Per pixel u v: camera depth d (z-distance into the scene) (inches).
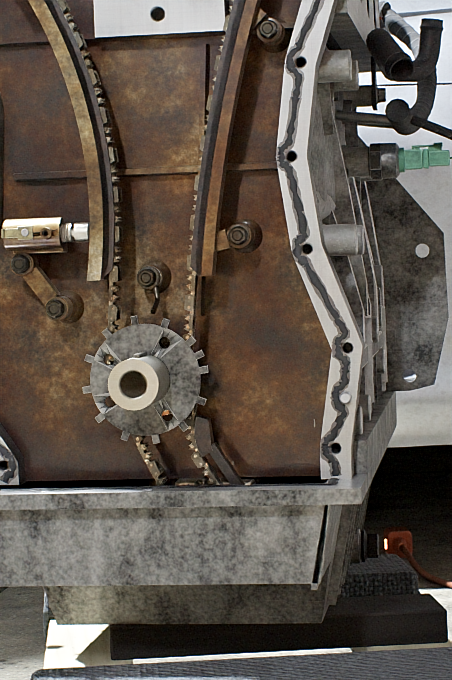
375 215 60.57
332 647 49.85
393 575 56.13
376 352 55.69
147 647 49.44
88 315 46.21
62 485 53.32
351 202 50.78
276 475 45.72
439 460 131.31
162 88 45.61
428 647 49.59
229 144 44.08
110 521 44.55
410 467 127.69
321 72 45.31
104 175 44.03
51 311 44.76
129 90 45.74
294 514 43.87
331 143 50.23
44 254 46.16
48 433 46.53
